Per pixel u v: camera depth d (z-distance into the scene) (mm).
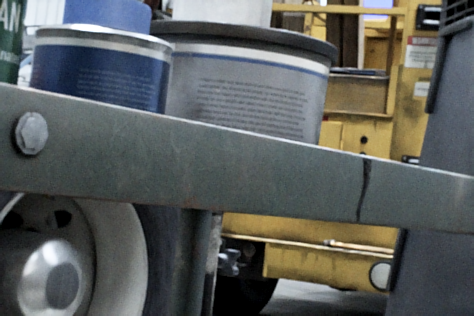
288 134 653
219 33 636
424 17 4903
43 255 2586
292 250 4593
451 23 3435
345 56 5656
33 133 416
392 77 4950
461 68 3046
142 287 2838
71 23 563
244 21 806
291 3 5740
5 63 471
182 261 1218
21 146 413
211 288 3069
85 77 542
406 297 3056
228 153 526
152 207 2818
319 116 681
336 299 9224
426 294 2898
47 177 429
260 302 7028
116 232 2845
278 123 648
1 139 408
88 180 448
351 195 626
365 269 4456
